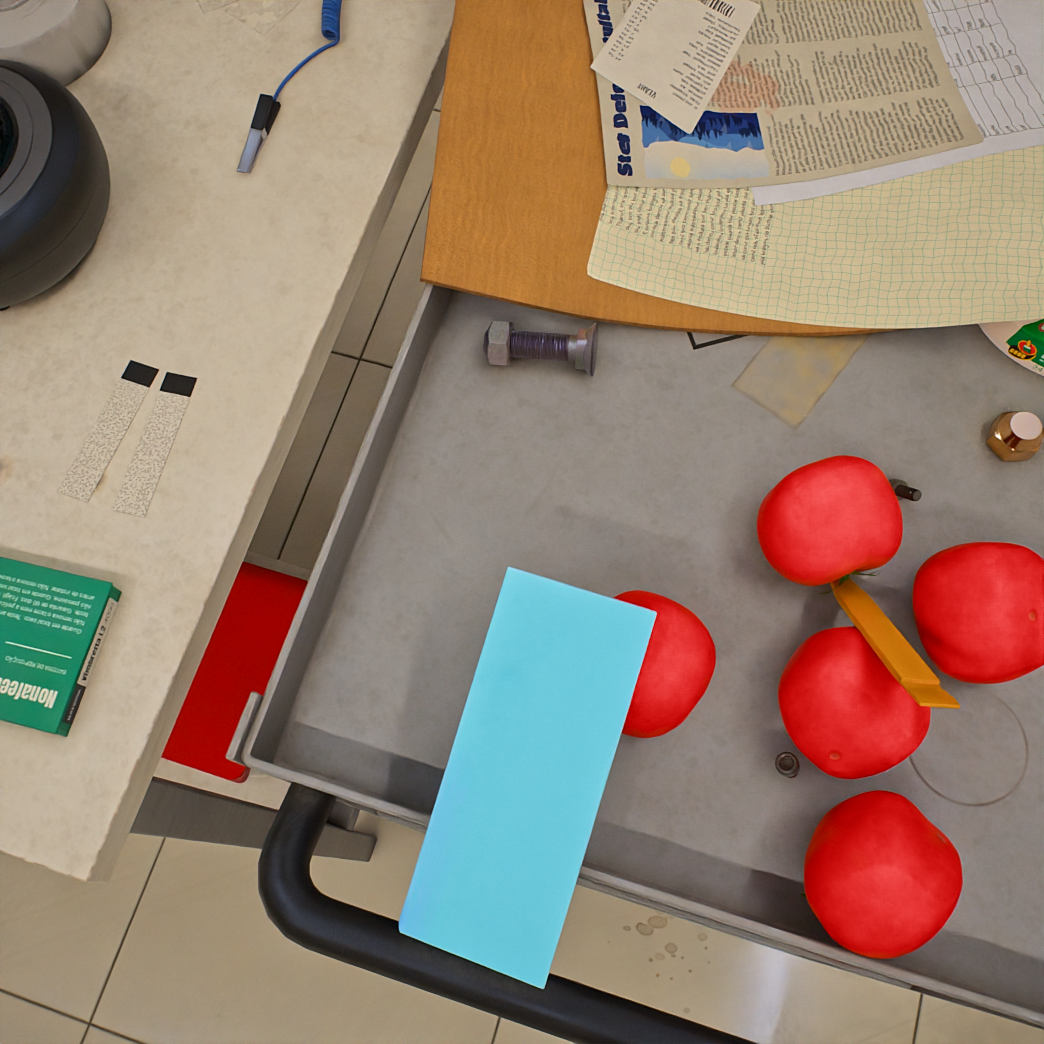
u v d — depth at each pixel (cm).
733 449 51.2
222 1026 116.5
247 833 73.3
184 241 57.8
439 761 46.5
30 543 51.8
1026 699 46.5
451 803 39.5
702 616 48.3
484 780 39.4
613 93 55.2
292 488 139.3
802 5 60.1
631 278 53.7
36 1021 117.5
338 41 61.9
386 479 51.3
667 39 57.6
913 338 53.0
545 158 54.0
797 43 59.1
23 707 47.6
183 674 50.2
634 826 45.2
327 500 138.3
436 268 50.8
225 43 62.7
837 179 55.7
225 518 51.9
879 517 44.0
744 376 52.6
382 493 51.1
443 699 47.4
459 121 53.3
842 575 45.1
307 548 136.1
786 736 46.3
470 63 54.5
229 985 118.0
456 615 48.8
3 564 50.1
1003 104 56.0
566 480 51.0
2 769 47.9
